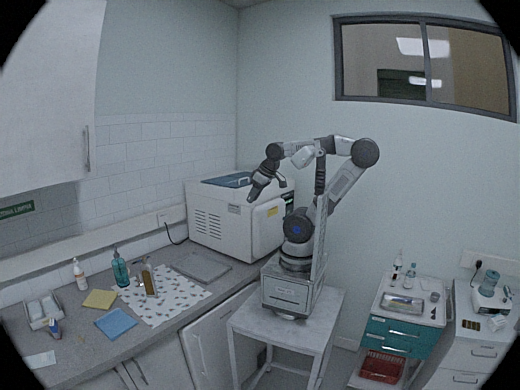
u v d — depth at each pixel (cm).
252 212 128.2
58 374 48.0
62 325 71.5
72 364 55.0
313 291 88.2
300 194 173.5
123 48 106.2
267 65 166.3
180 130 150.5
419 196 127.6
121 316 85.9
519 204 88.2
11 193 54.0
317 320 96.9
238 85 184.1
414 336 90.2
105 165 113.9
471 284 109.1
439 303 102.0
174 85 140.3
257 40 165.8
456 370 75.9
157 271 124.7
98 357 62.5
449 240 119.7
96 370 58.3
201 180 153.3
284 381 146.0
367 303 158.3
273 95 169.2
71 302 87.2
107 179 116.1
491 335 67.1
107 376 65.3
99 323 78.5
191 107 154.7
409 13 104.8
